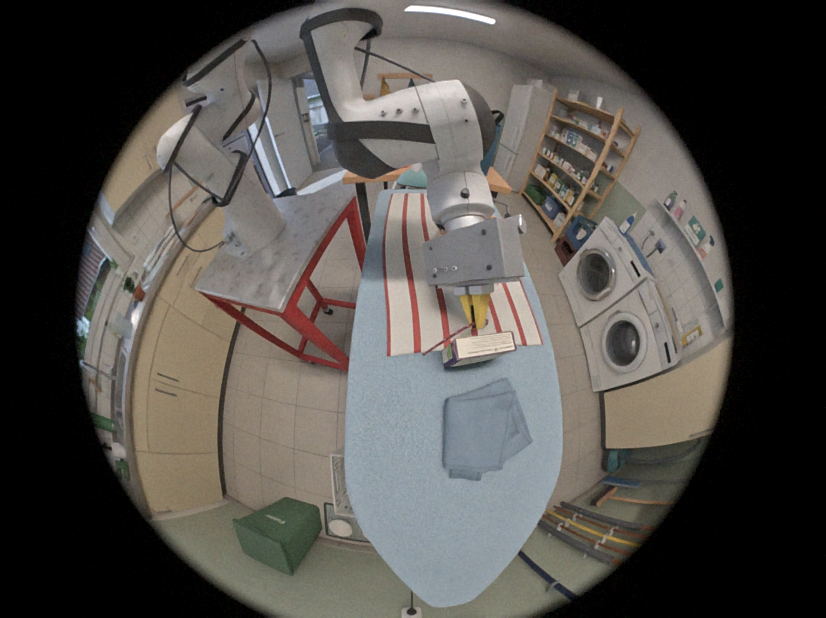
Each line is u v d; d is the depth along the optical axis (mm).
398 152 141
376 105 101
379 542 142
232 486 616
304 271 341
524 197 2277
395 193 494
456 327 302
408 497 185
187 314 645
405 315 311
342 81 74
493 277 181
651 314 472
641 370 521
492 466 192
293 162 1950
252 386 1026
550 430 218
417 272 352
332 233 413
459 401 232
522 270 193
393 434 230
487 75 939
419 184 530
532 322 307
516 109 1187
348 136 120
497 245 168
